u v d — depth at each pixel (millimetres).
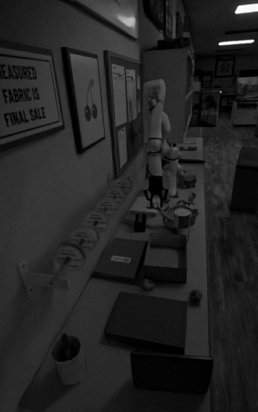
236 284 2184
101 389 650
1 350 560
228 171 4872
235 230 2964
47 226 703
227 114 12778
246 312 1918
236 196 3338
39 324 700
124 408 610
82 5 779
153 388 635
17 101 530
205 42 8705
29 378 672
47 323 740
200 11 4772
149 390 643
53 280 566
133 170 1643
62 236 790
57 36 686
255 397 1404
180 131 1787
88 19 860
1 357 561
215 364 1578
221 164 5294
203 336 772
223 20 5592
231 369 1546
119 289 965
